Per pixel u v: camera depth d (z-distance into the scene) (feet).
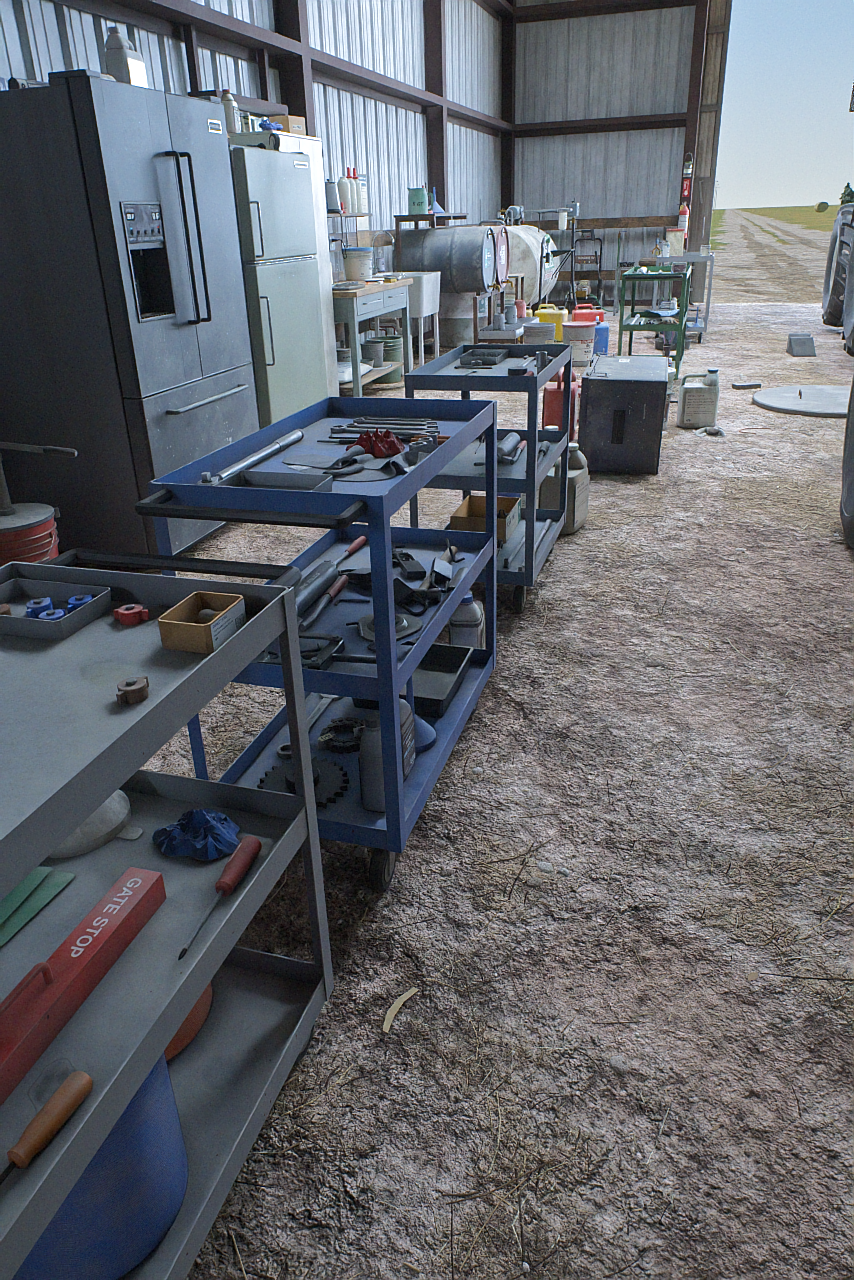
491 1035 5.073
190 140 11.497
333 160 24.712
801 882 6.127
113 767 2.768
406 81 29.525
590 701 8.497
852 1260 3.927
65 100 9.783
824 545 12.145
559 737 7.933
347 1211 4.199
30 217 10.491
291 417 7.036
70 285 10.701
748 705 8.324
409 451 6.065
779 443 17.428
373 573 5.089
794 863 6.306
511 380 9.186
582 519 13.167
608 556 12.053
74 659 3.641
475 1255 4.001
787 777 7.256
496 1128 4.555
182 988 3.315
